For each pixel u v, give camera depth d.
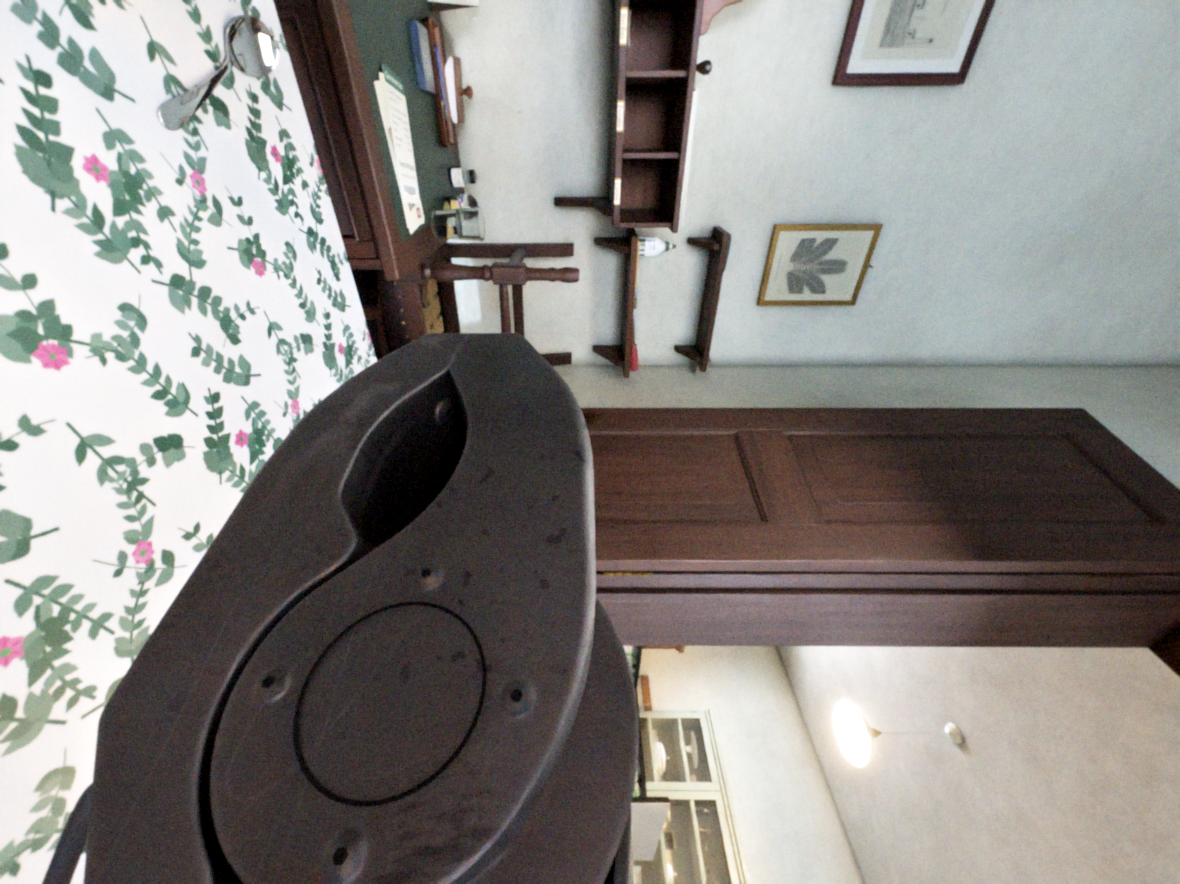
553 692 0.058
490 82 1.217
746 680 4.601
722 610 0.965
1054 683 2.004
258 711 0.057
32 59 0.288
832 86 1.217
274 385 0.513
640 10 1.112
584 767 0.063
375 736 0.055
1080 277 1.502
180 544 0.394
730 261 1.480
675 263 1.485
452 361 0.115
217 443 0.433
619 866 0.064
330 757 0.053
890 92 1.224
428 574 0.068
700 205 1.386
